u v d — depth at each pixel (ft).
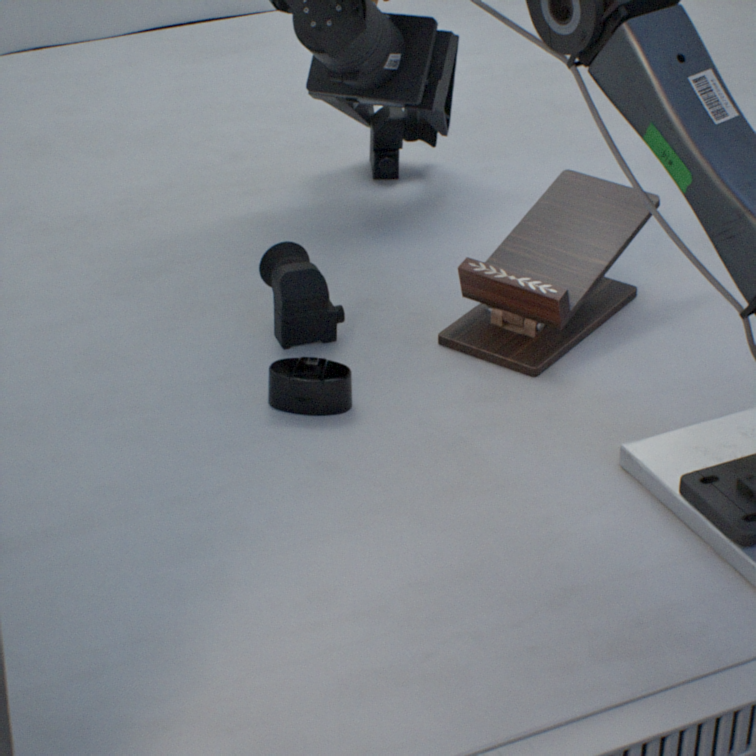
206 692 3.741
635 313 5.029
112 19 6.584
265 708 3.704
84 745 3.608
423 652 3.852
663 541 4.180
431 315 5.006
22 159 5.772
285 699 3.727
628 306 5.061
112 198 5.558
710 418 4.603
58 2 6.476
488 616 3.953
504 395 4.679
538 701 3.732
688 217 5.505
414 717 3.688
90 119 6.025
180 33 6.645
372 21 5.134
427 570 4.082
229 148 5.857
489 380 4.737
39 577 4.043
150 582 4.034
